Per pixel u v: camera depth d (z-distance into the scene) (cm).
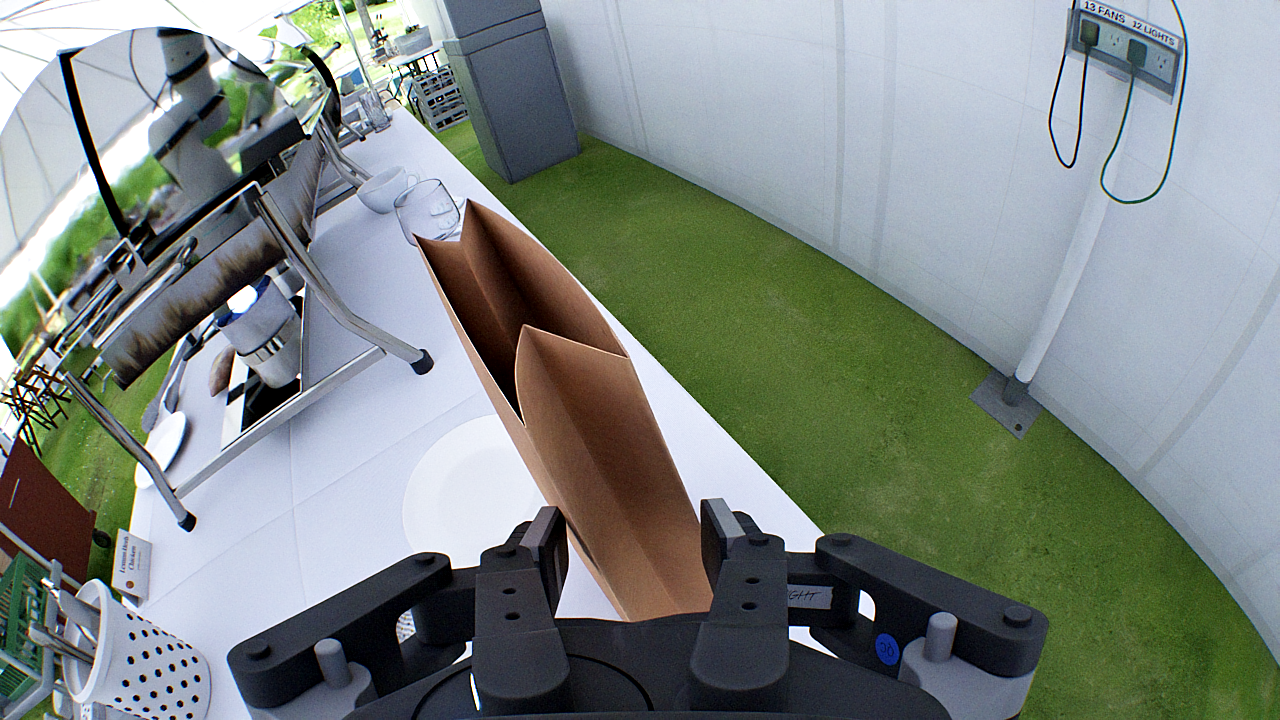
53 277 20.0
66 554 96.5
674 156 217.2
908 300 140.0
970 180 97.7
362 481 40.5
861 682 5.4
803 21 111.7
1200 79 32.1
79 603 16.6
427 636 9.4
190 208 28.3
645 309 166.0
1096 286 78.0
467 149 331.3
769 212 180.3
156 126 22.4
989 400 115.1
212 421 52.4
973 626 5.9
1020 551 87.4
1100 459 93.9
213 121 25.8
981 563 88.2
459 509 36.0
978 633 5.8
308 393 42.5
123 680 17.4
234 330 45.6
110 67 16.3
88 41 190.6
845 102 118.8
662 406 40.1
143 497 45.2
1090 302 81.2
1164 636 57.8
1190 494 65.1
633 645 7.0
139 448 32.2
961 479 103.5
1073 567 79.5
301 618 6.7
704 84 167.3
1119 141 53.5
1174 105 40.7
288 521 38.7
